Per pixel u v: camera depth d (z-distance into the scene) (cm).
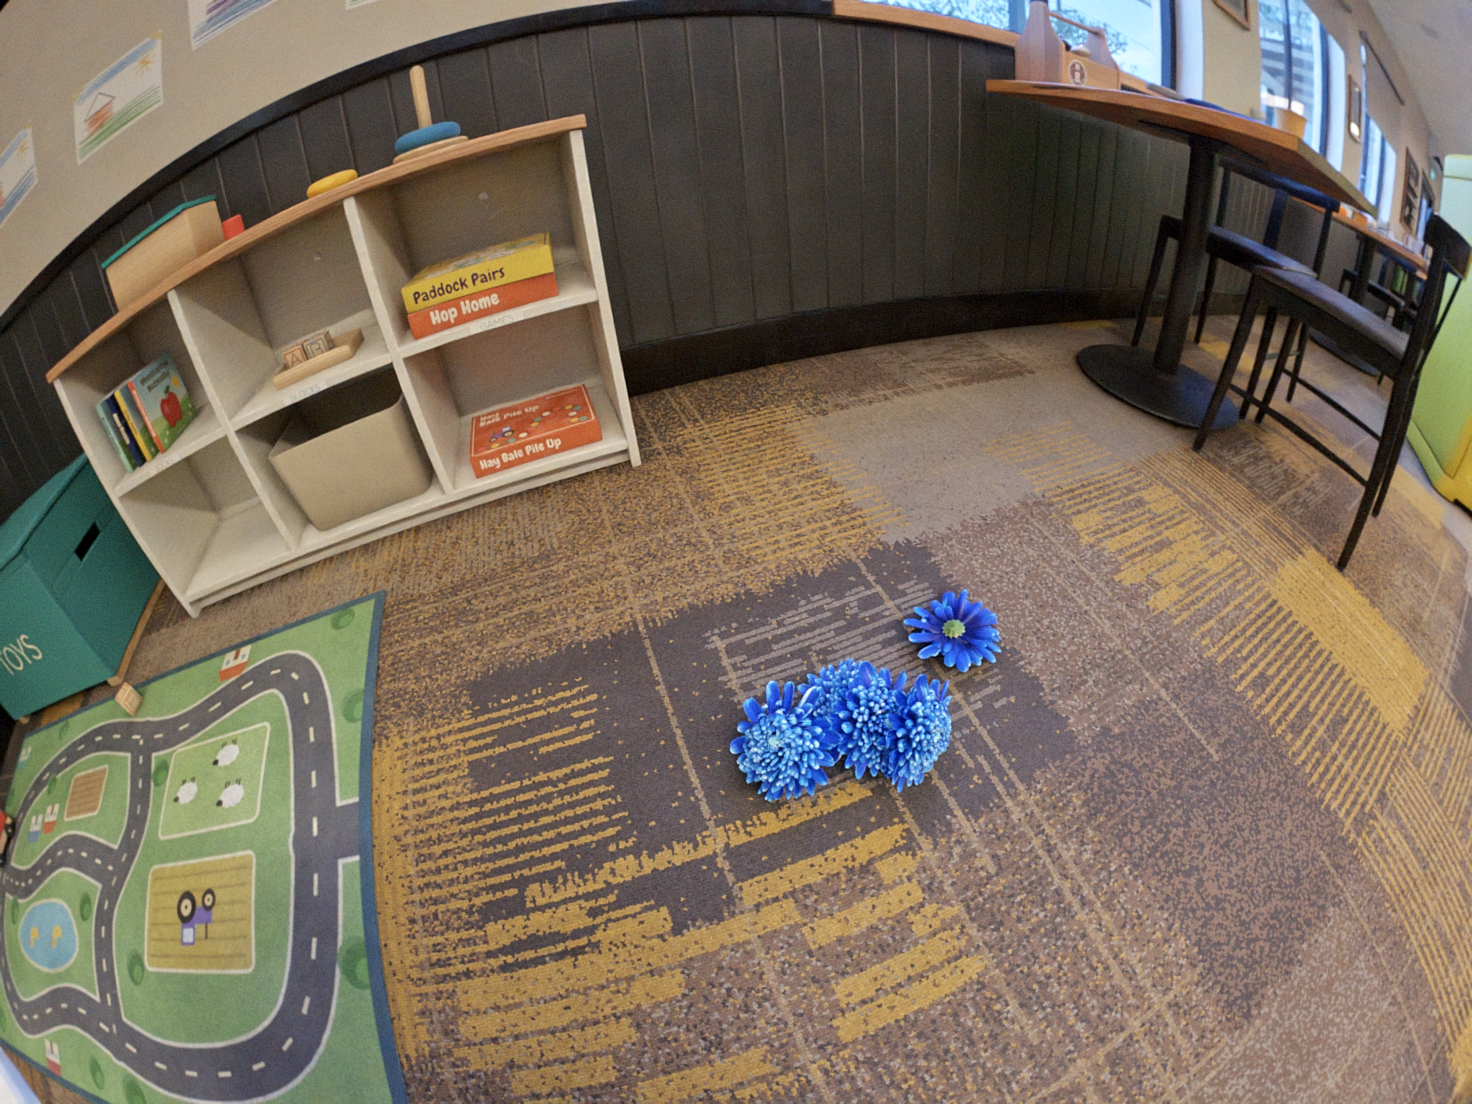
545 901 50.4
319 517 89.7
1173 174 131.9
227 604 88.1
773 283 124.5
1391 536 75.4
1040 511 89.7
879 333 141.4
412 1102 32.0
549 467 101.1
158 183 51.8
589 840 55.6
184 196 58.4
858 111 101.4
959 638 68.7
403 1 55.7
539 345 113.0
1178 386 118.8
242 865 48.8
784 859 53.1
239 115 54.7
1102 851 48.3
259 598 88.6
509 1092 34.7
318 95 60.4
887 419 114.3
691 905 50.0
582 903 50.3
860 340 141.0
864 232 122.5
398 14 57.3
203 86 45.2
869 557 84.6
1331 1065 17.9
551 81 79.3
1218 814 47.4
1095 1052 32.7
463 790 60.1
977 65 97.7
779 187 109.4
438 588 86.6
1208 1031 29.7
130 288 49.3
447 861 53.3
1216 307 180.5
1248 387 107.5
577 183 71.5
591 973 44.8
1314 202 81.9
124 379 65.4
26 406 54.9
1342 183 47.2
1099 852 48.3
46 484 64.3
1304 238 173.1
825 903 49.2
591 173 95.0
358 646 77.4
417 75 57.2
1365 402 129.5
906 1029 38.8
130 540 82.9
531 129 62.8
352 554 95.8
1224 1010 30.7
